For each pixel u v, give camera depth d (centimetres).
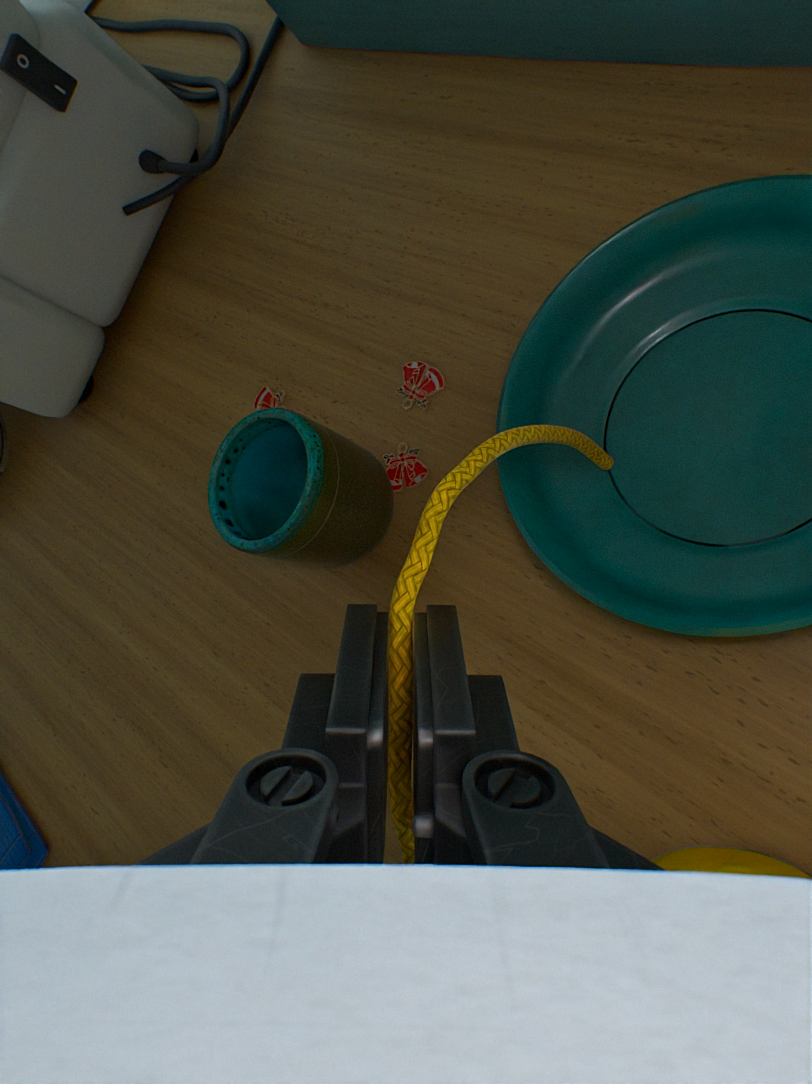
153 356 37.6
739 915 5.3
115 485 37.1
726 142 24.5
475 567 26.0
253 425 25.7
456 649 11.4
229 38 39.3
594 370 24.2
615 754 22.4
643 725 22.2
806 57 23.2
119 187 35.3
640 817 21.8
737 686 21.1
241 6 39.3
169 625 33.3
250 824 8.2
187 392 35.8
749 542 21.1
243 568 31.7
